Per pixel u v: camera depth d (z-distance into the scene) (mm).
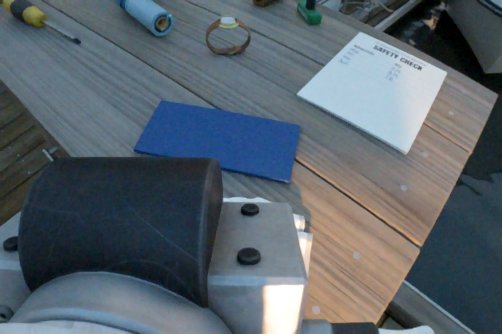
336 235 272
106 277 71
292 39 426
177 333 65
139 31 433
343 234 273
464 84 393
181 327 67
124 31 434
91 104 351
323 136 331
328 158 316
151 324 63
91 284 68
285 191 294
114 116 341
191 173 80
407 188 300
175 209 74
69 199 75
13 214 1199
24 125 1460
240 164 302
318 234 272
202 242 72
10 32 443
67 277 72
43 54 407
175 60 395
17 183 1279
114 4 480
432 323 950
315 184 299
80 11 471
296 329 82
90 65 390
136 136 326
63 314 61
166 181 78
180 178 79
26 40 428
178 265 72
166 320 66
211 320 76
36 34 436
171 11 464
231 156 307
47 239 72
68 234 72
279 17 458
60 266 73
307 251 258
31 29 445
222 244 89
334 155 318
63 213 73
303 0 493
